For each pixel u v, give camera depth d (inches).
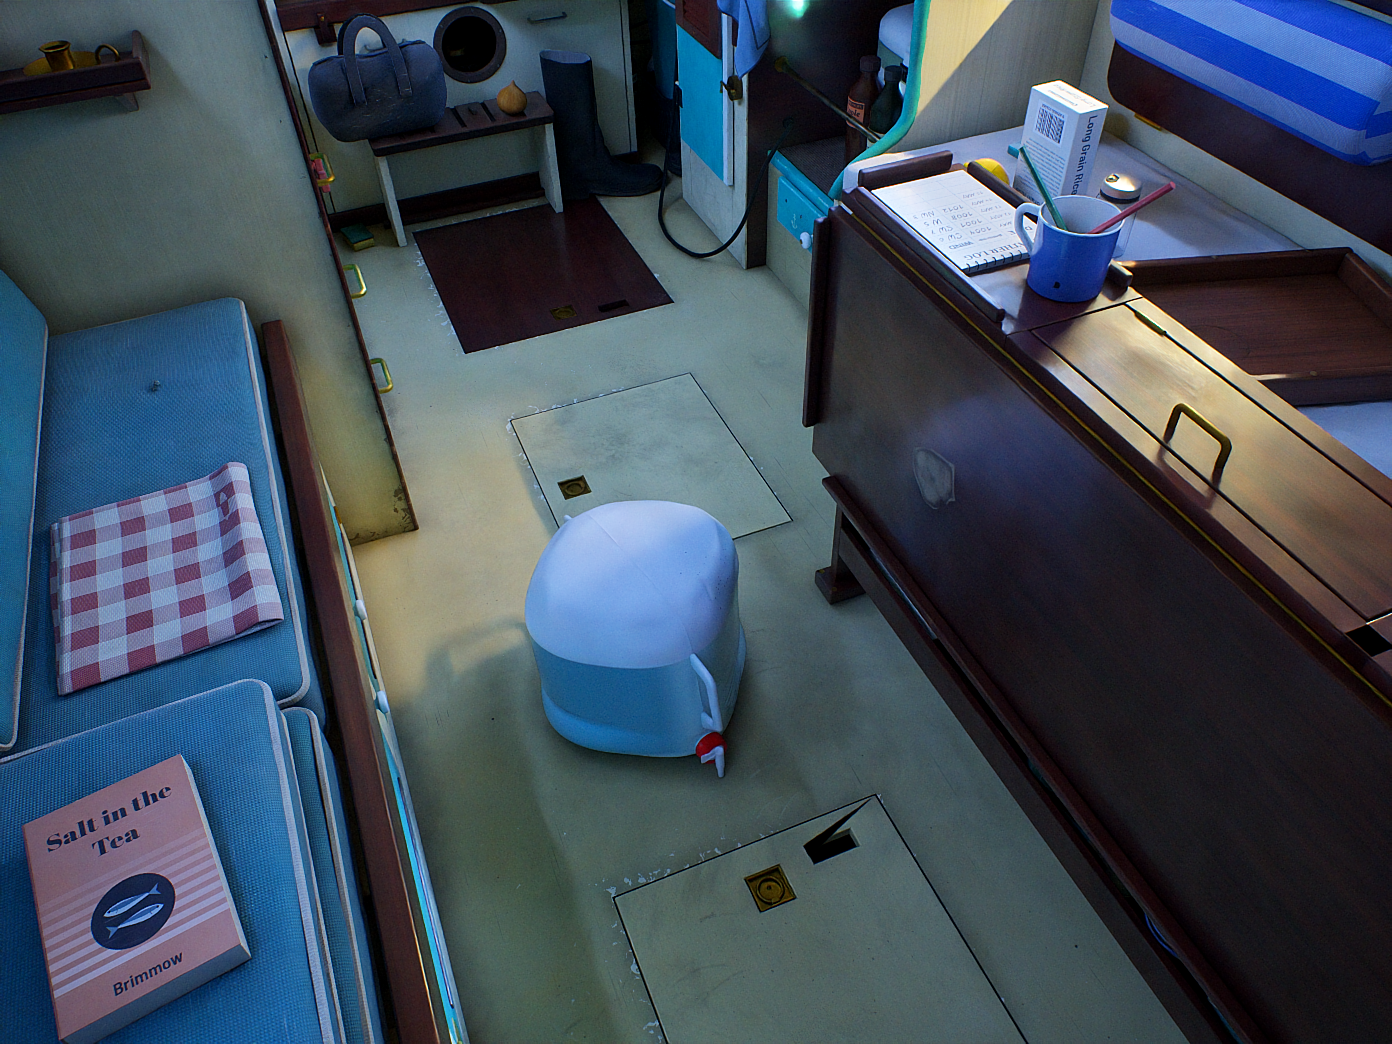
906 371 48.27
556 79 101.90
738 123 91.31
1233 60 55.03
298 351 63.01
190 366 53.51
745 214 94.63
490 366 89.57
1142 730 39.13
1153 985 46.41
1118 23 61.87
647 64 122.12
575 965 52.32
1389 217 53.51
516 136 108.58
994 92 70.06
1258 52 53.67
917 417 48.53
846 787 59.09
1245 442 36.28
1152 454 35.98
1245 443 36.24
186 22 49.90
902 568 54.18
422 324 94.64
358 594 67.12
